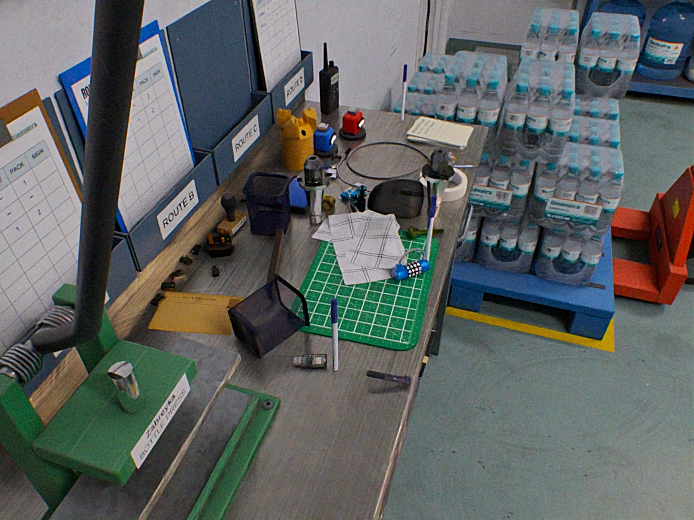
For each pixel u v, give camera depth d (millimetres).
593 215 1812
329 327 917
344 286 990
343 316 936
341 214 1133
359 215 1119
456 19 3979
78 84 765
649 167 2914
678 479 1625
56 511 559
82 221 400
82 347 640
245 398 781
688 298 2186
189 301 966
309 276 1010
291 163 1275
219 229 1094
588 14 3301
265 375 847
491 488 1606
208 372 688
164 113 952
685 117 3337
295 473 729
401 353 879
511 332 2054
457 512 1554
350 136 1386
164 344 894
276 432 774
